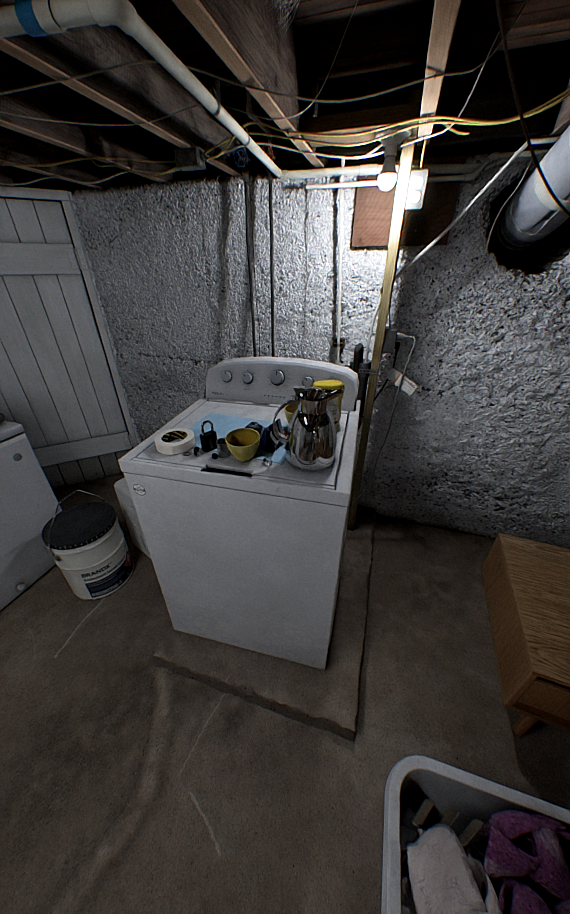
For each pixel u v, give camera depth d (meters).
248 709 1.245
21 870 0.914
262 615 1.180
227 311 1.758
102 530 1.526
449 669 1.366
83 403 2.271
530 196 1.118
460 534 2.054
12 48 0.614
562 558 1.330
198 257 1.710
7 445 1.493
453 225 1.205
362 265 1.492
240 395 1.345
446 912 0.606
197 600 1.240
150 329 2.024
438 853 0.653
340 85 1.108
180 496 0.958
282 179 1.383
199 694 1.290
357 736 1.172
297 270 1.588
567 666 0.971
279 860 0.928
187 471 0.893
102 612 1.599
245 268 1.660
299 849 0.945
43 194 1.697
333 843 0.955
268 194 1.472
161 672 1.361
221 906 0.861
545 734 1.175
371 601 1.645
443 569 1.817
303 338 1.756
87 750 1.141
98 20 0.471
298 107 0.984
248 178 1.463
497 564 1.397
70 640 1.479
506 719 1.214
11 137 1.276
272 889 0.885
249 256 1.549
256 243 1.590
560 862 0.642
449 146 1.291
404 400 1.751
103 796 1.042
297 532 0.913
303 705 1.197
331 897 0.873
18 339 1.947
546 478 1.733
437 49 0.623
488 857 0.679
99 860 0.929
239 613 1.213
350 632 1.435
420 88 1.055
